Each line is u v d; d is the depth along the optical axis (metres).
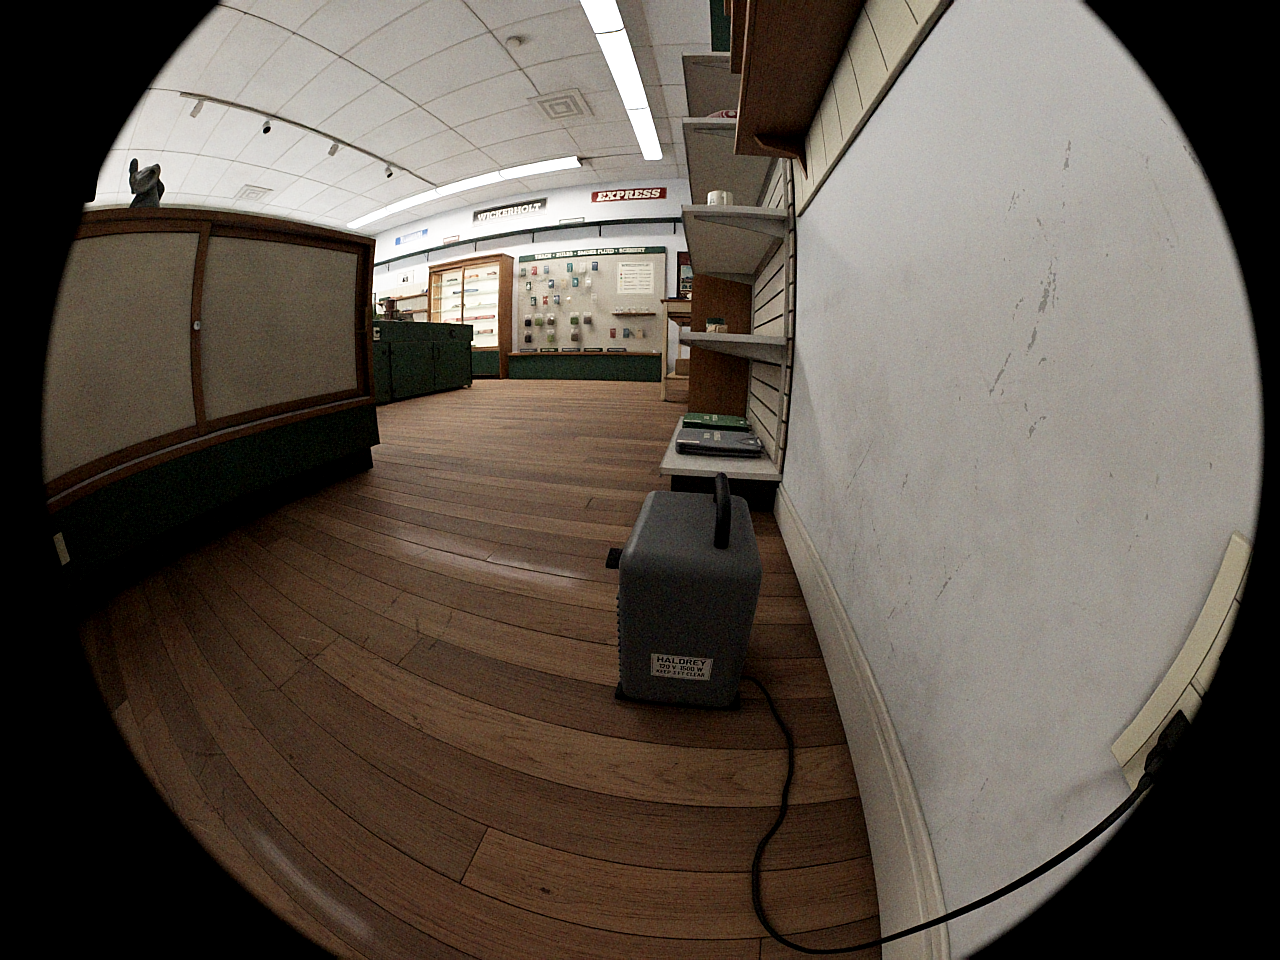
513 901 0.122
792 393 0.931
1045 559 0.135
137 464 0.240
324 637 0.400
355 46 1.063
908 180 0.289
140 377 0.245
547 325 5.506
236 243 0.490
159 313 0.276
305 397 0.889
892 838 0.143
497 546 0.793
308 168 2.499
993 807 0.077
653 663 0.374
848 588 0.465
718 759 0.320
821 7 0.229
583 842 0.208
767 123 0.586
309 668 0.326
